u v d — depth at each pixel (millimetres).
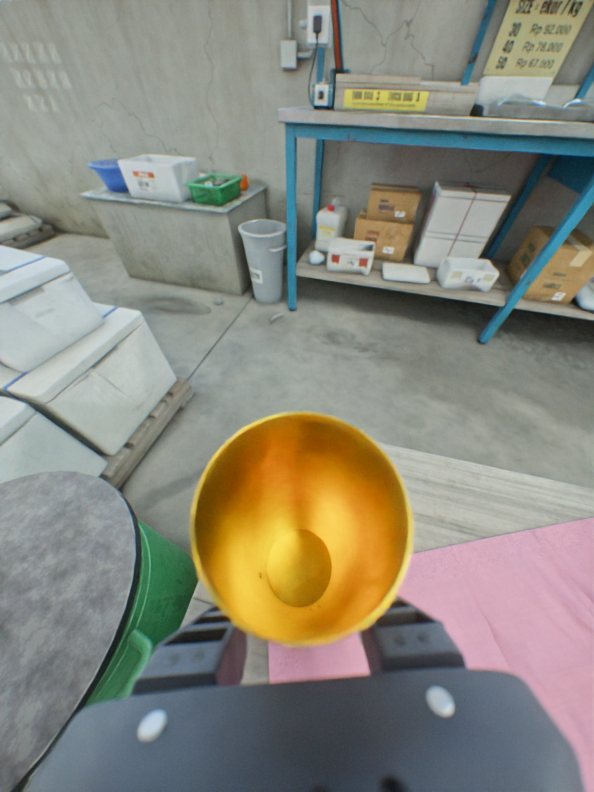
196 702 71
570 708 150
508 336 1484
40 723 250
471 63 1086
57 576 322
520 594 185
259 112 1420
